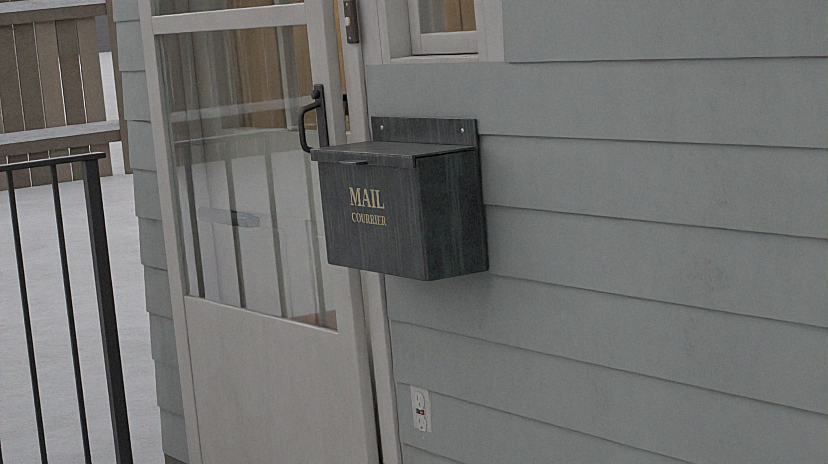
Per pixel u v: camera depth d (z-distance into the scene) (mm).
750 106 2527
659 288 2762
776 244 2526
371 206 3243
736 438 2658
